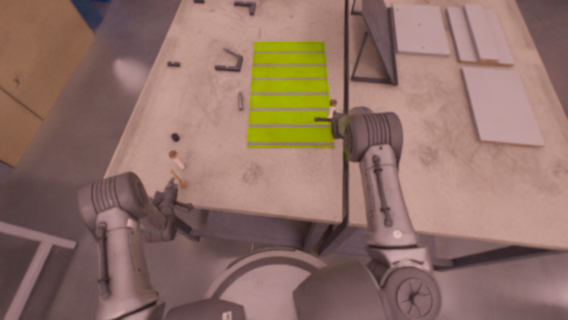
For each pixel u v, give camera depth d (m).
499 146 0.888
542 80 1.013
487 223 0.775
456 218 0.782
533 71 1.034
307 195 0.818
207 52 1.097
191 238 1.506
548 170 0.847
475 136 0.906
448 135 0.909
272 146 0.893
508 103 0.946
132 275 0.372
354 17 1.186
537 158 0.867
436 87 1.003
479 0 1.230
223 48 1.094
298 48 1.098
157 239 0.628
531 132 0.892
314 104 0.969
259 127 0.927
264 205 0.806
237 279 0.377
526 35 1.123
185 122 0.943
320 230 0.980
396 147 0.429
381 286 0.358
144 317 0.345
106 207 0.412
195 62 1.073
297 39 1.126
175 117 0.954
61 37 2.082
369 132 0.426
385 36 1.015
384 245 0.373
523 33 1.129
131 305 0.347
